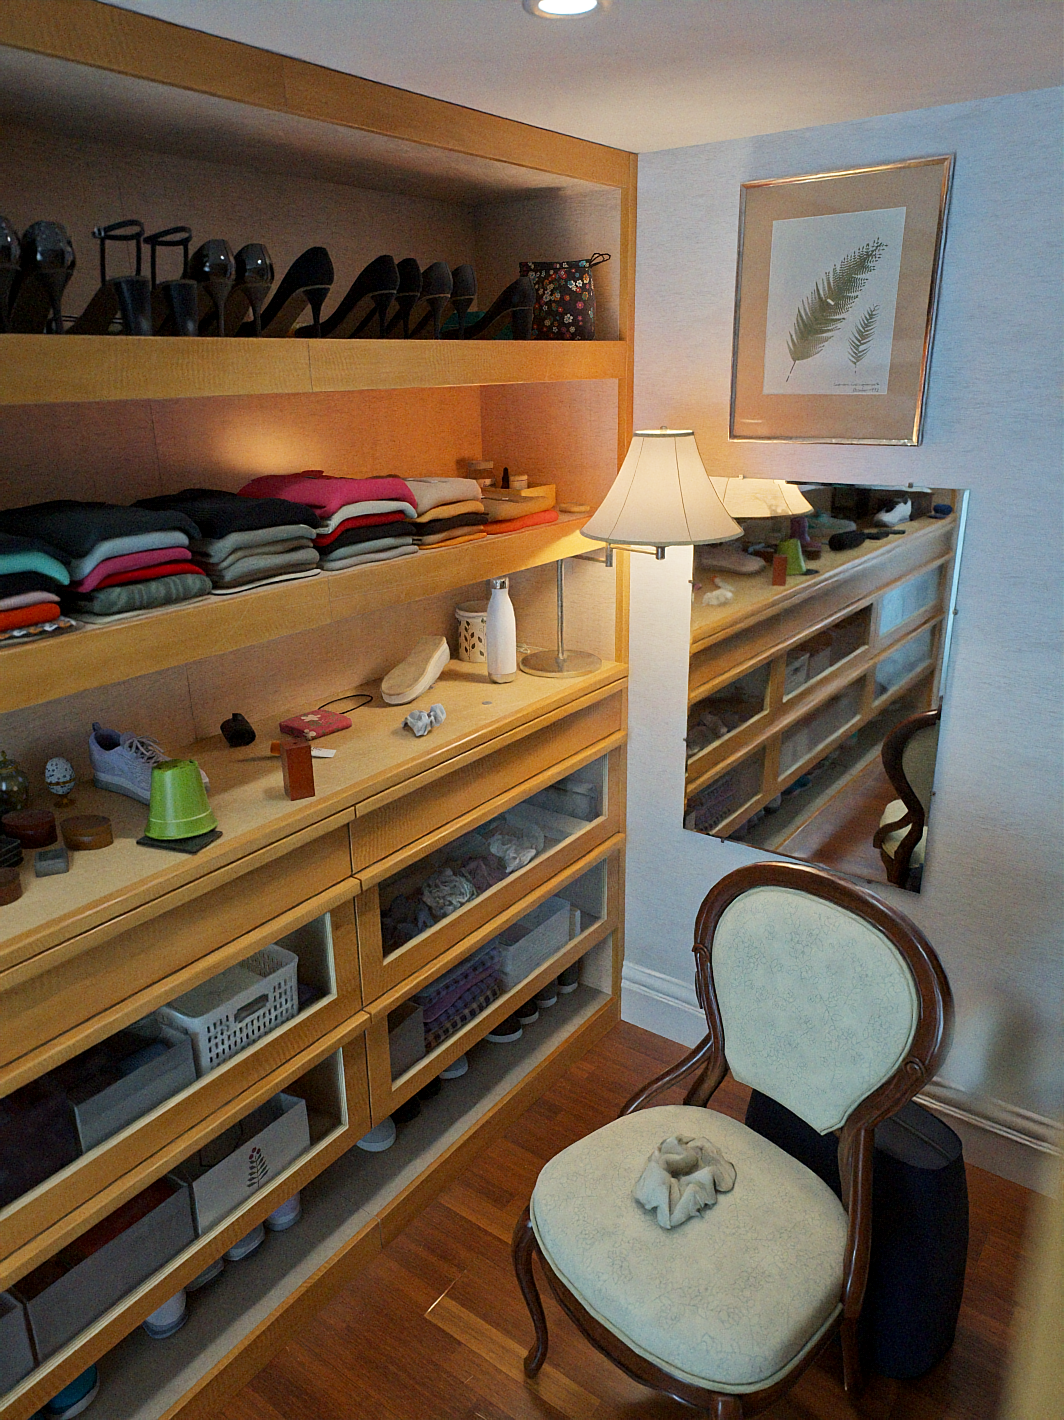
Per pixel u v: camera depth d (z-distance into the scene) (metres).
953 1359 1.998
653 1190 1.725
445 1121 2.497
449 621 2.734
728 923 1.975
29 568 1.385
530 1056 2.721
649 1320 1.586
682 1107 2.001
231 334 1.770
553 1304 2.116
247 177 2.005
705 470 2.203
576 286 2.261
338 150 1.840
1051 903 2.198
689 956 2.813
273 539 1.692
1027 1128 2.355
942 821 2.288
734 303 2.222
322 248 1.701
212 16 1.354
